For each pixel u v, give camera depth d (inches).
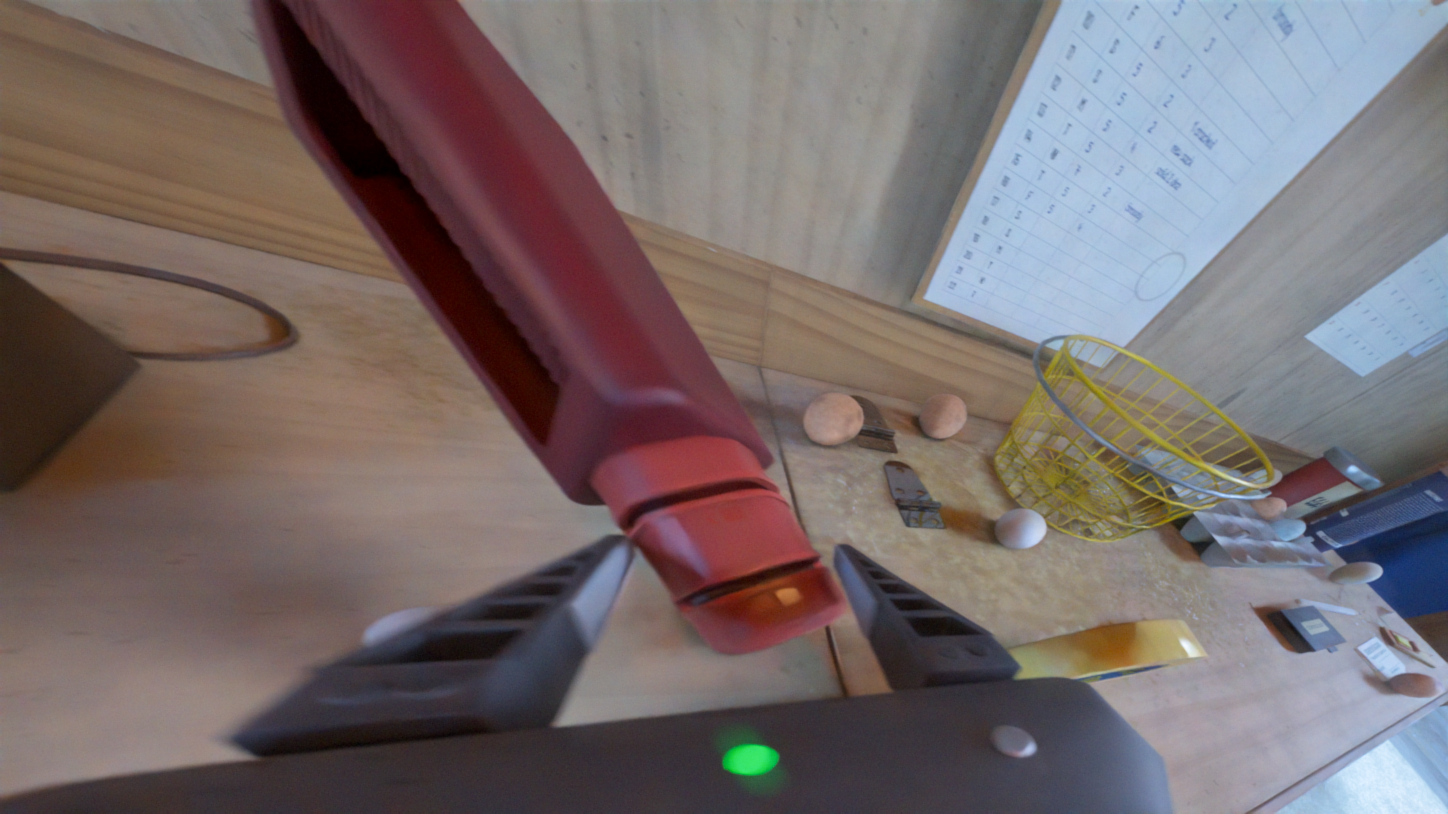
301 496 6.71
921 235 11.48
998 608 11.88
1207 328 16.71
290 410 7.36
